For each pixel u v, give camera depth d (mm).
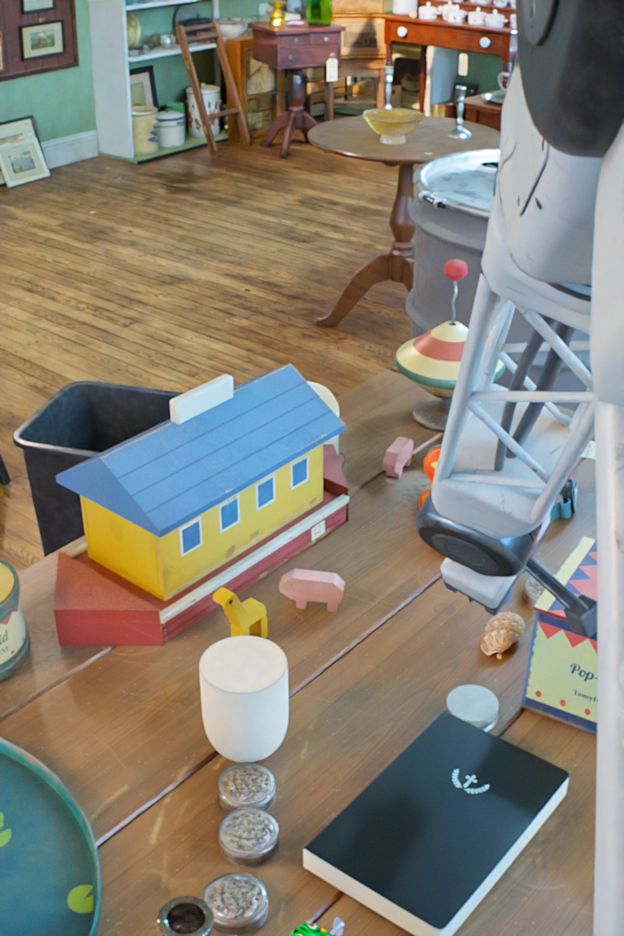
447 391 1519
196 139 6293
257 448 1204
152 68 6128
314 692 1088
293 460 1261
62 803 946
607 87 198
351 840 886
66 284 4228
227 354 3641
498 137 3461
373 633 1171
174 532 1134
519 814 910
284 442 1226
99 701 1071
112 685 1092
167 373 3510
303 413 1265
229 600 1089
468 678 1107
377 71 6254
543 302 448
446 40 5761
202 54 6426
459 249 2258
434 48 6616
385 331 3819
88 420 2342
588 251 361
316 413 1275
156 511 1096
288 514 1289
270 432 1226
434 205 2237
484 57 6722
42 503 2153
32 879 869
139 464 1120
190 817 941
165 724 1044
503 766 960
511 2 5785
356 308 4006
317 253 4545
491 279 454
